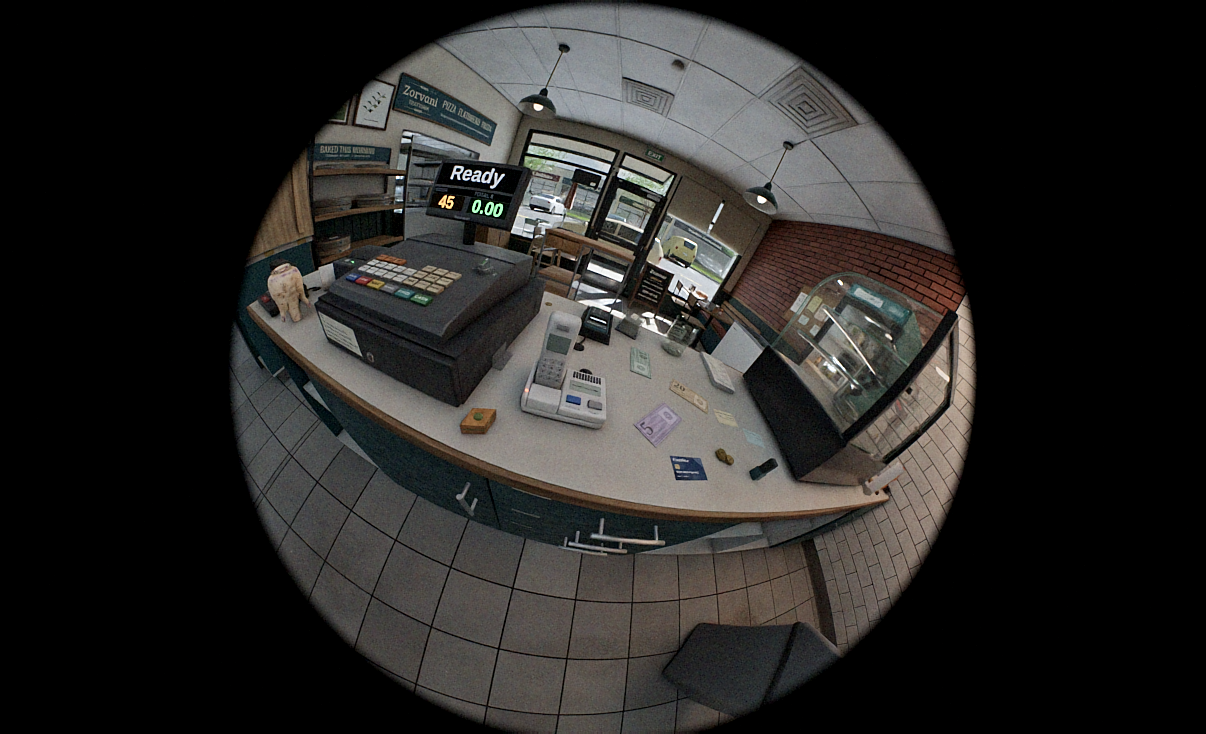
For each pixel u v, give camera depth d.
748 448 0.505
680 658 0.469
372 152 0.702
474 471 0.275
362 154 0.630
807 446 0.454
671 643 0.564
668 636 0.596
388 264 0.278
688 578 0.877
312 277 0.330
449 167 0.294
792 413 0.546
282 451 0.394
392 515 0.625
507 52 0.618
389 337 0.235
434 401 0.299
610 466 0.340
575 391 0.388
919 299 0.626
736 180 2.287
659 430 0.441
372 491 0.640
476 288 0.321
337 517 0.447
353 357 0.268
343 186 0.671
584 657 0.466
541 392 0.349
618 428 0.410
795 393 0.556
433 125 1.060
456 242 0.410
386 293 0.245
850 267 1.382
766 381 0.701
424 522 0.687
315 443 0.571
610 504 0.289
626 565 0.880
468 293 0.308
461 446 0.269
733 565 0.975
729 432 0.529
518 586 0.656
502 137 2.137
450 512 0.783
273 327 0.168
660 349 0.750
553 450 0.326
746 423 0.598
